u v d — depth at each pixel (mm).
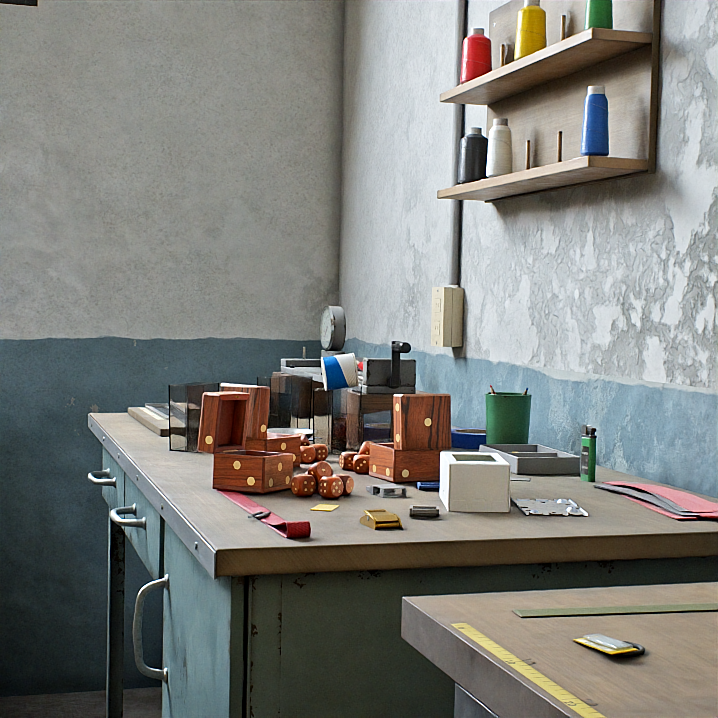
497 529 1386
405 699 1340
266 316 3390
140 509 2001
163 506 1582
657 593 1179
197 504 1510
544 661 944
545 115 2157
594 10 1849
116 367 3283
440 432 1723
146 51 3264
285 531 1338
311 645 1308
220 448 1629
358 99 3276
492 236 2412
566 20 2083
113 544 2674
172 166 3298
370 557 1289
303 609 1303
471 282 2513
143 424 2442
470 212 2522
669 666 939
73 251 3237
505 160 2199
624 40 1804
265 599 1291
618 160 1810
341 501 1557
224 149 3335
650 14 1821
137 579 3326
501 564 1332
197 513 1447
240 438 1678
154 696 3268
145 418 2425
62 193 3222
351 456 1845
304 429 2203
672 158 1787
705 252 1704
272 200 3379
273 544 1272
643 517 1487
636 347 1880
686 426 1746
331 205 3426
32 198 3202
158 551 1798
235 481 1600
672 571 1425
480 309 2467
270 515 1428
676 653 975
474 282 2498
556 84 2117
